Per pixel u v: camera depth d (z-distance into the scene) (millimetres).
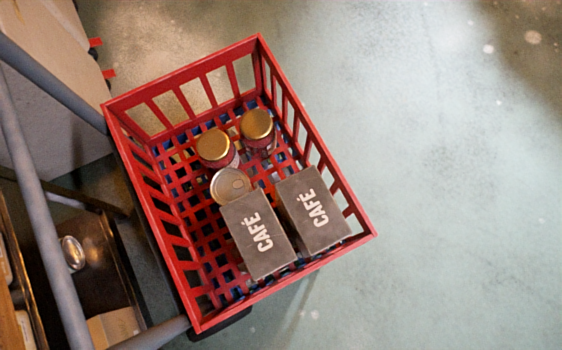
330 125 1292
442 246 1177
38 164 1022
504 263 1161
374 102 1313
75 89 883
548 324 1112
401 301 1135
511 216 1200
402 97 1316
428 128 1284
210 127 850
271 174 843
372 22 1400
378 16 1407
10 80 713
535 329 1109
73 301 288
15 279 636
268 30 1397
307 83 1336
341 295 1142
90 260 1033
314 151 1267
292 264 728
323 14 1413
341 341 1107
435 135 1277
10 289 631
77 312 287
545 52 1357
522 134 1274
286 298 1142
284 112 718
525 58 1351
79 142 1018
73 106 511
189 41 1389
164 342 417
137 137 721
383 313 1127
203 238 743
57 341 610
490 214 1202
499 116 1292
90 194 1237
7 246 651
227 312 508
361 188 1231
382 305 1133
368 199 1221
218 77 1347
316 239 528
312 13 1414
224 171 669
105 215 1044
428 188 1228
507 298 1133
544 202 1210
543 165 1244
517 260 1163
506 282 1146
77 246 1029
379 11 1413
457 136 1275
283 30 1396
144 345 357
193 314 509
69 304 286
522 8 1408
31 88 757
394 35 1384
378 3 1423
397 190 1227
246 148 754
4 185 668
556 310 1123
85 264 1030
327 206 540
